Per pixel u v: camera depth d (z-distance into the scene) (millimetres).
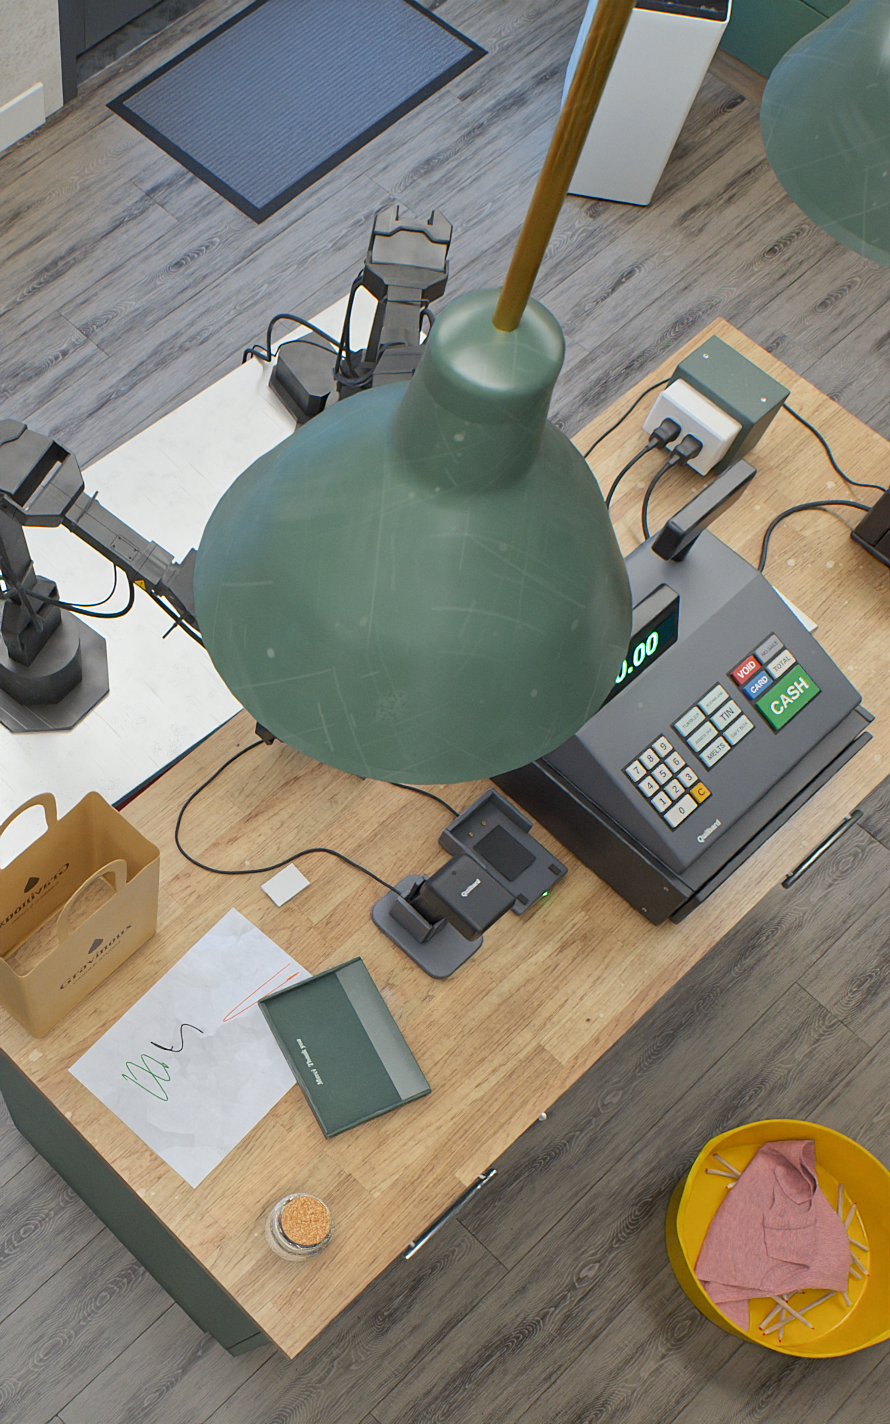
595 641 676
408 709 661
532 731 682
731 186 3187
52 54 3122
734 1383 2323
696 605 1533
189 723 1859
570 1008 1574
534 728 681
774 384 1734
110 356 3024
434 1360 2334
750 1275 2335
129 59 3314
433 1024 1568
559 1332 2349
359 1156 1518
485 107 3266
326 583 643
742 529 1787
